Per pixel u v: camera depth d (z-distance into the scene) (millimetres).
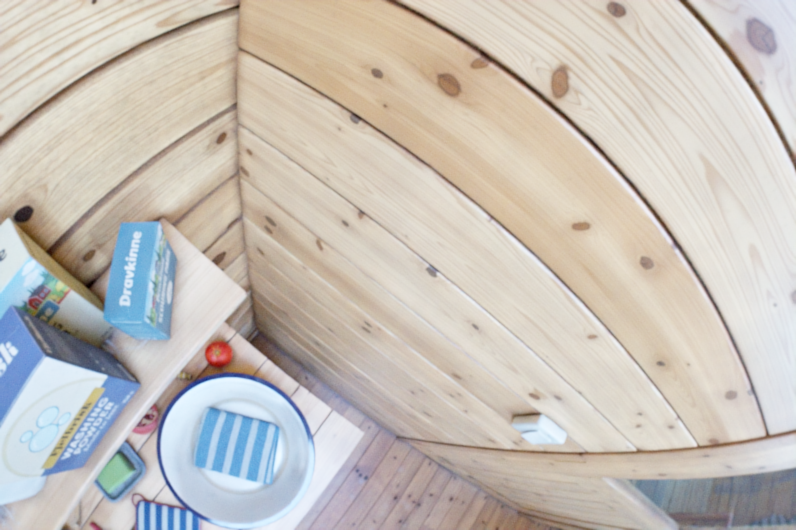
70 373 175
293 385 750
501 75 184
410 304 489
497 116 211
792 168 75
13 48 91
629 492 557
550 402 453
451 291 406
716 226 144
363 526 1259
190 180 398
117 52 174
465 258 347
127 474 524
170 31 211
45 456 173
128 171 284
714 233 148
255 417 694
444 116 237
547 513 1162
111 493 515
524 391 477
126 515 512
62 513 217
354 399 1319
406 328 555
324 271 578
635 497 557
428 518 1343
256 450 650
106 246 322
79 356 201
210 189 457
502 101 199
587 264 252
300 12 221
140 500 535
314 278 627
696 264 174
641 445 375
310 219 476
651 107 133
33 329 152
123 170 277
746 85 75
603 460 471
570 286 282
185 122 313
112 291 258
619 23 110
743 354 173
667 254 189
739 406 200
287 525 620
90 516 475
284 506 554
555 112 183
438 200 310
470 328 441
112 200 288
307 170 399
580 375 363
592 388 364
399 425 1214
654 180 163
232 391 671
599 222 217
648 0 87
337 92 276
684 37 87
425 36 191
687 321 208
